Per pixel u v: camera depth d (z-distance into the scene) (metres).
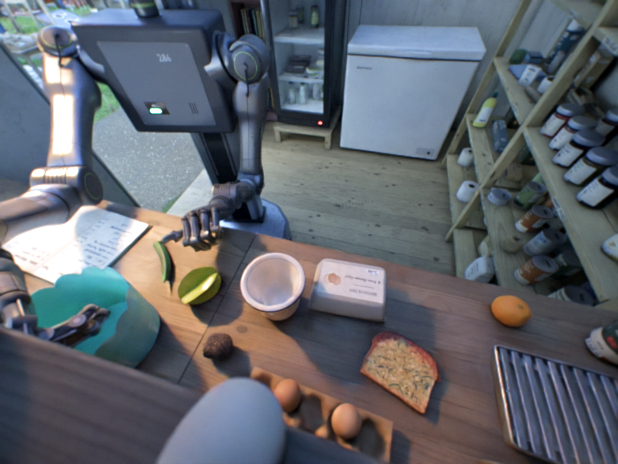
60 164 0.642
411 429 0.406
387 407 0.424
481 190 1.328
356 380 0.450
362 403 0.429
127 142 2.628
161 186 2.175
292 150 2.452
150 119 0.839
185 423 0.098
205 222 0.544
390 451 0.390
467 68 1.683
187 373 0.464
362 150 2.423
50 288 0.451
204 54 0.684
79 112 0.691
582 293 0.849
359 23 2.098
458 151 2.373
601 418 0.410
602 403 0.408
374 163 2.291
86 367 0.145
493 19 1.929
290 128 2.394
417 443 0.396
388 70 1.811
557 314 0.515
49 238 0.659
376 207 1.948
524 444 0.379
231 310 0.537
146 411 0.131
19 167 1.075
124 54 0.696
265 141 2.565
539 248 1.025
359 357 0.473
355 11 2.099
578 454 0.372
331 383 0.448
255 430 0.094
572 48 1.396
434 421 0.412
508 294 0.543
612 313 0.515
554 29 1.596
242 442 0.090
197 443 0.090
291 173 2.232
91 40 0.678
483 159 1.486
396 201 1.983
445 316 0.517
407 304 0.535
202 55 0.686
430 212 1.901
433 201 1.972
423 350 0.464
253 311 0.534
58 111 0.674
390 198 2.005
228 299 0.553
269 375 0.440
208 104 0.789
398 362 0.454
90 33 0.666
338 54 2.076
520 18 1.417
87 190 0.637
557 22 1.583
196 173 2.278
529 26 1.909
